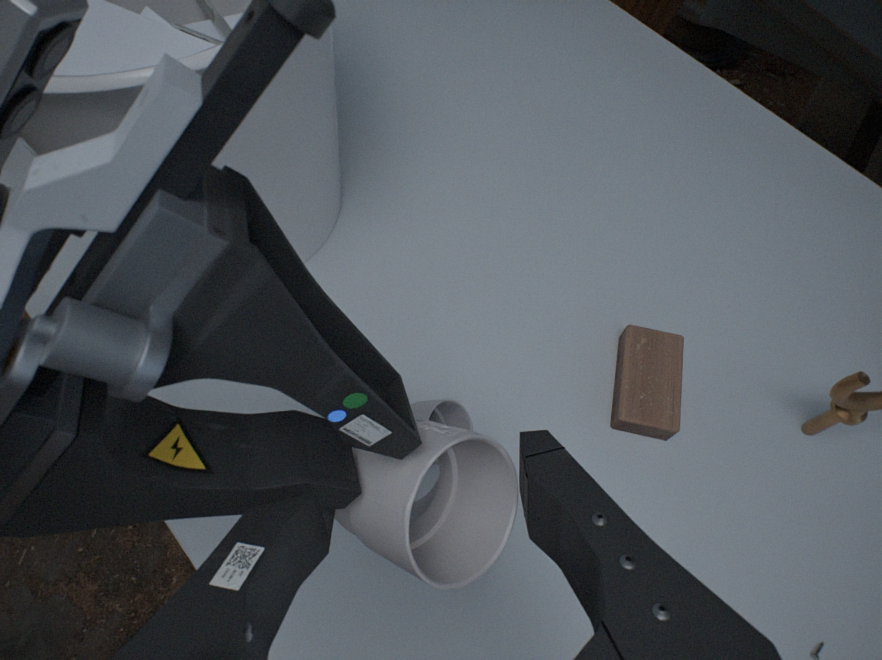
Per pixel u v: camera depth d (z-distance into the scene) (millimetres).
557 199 615
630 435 505
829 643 441
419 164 628
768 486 491
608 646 125
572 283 570
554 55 711
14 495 133
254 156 407
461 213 601
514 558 458
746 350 546
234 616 135
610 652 123
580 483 165
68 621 1052
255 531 157
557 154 642
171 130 94
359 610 437
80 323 97
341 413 145
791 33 1261
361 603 439
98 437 128
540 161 636
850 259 596
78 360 98
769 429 513
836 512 484
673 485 488
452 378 522
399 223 593
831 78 1282
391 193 609
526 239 591
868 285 583
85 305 100
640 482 488
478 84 684
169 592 1079
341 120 651
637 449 500
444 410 452
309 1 85
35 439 126
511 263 577
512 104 672
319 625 432
